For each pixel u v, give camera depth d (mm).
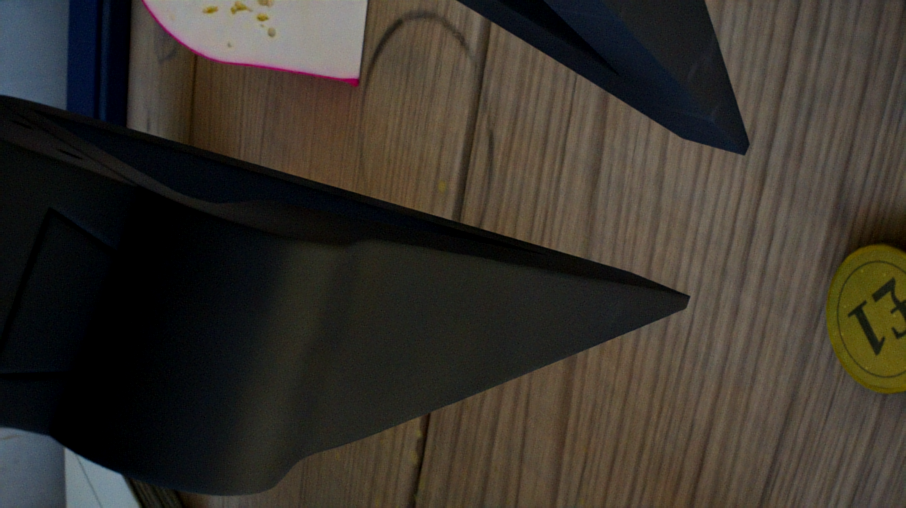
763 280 204
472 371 112
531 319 116
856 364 184
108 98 515
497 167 273
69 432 82
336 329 94
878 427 184
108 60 509
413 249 100
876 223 182
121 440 81
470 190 284
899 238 178
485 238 130
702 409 221
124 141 116
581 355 252
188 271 80
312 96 354
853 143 184
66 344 82
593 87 240
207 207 83
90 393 82
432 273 103
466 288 107
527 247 134
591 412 250
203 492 82
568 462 259
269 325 82
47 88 607
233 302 81
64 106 616
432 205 299
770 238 202
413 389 106
